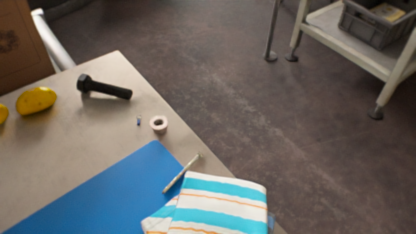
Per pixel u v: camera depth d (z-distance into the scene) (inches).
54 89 25.12
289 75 75.33
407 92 71.44
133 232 17.44
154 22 90.70
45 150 21.21
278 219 51.80
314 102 69.38
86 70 26.64
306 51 81.45
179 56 80.38
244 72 76.17
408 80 74.16
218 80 74.32
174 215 16.93
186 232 16.14
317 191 55.12
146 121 22.87
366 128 64.45
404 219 51.45
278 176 57.10
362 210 52.70
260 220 16.48
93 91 24.45
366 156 59.91
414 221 51.18
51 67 37.49
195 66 77.75
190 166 20.01
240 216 16.76
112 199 18.75
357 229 50.55
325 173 57.51
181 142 21.59
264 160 59.37
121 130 22.32
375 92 71.41
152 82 73.91
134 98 24.44
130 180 19.58
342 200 53.96
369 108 68.14
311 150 60.88
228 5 96.79
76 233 17.40
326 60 79.00
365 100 69.74
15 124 22.73
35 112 23.21
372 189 55.27
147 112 23.46
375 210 52.65
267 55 78.51
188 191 18.05
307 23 71.41
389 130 64.07
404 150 60.74
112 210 18.29
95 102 24.16
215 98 70.35
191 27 89.00
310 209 52.93
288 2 97.85
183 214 16.89
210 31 87.68
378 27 62.42
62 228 17.58
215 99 70.14
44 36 43.85
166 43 84.05
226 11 94.51
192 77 75.06
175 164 20.32
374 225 50.92
